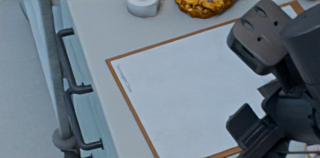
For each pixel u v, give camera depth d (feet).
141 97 3.944
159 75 4.031
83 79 4.885
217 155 3.729
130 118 3.881
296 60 2.047
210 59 4.094
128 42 4.194
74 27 4.311
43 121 7.615
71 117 4.780
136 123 3.862
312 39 1.976
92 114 4.841
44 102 7.760
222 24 4.256
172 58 4.101
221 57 4.102
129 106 3.916
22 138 7.493
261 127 2.380
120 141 3.796
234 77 4.017
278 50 2.202
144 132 3.815
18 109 7.708
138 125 3.846
